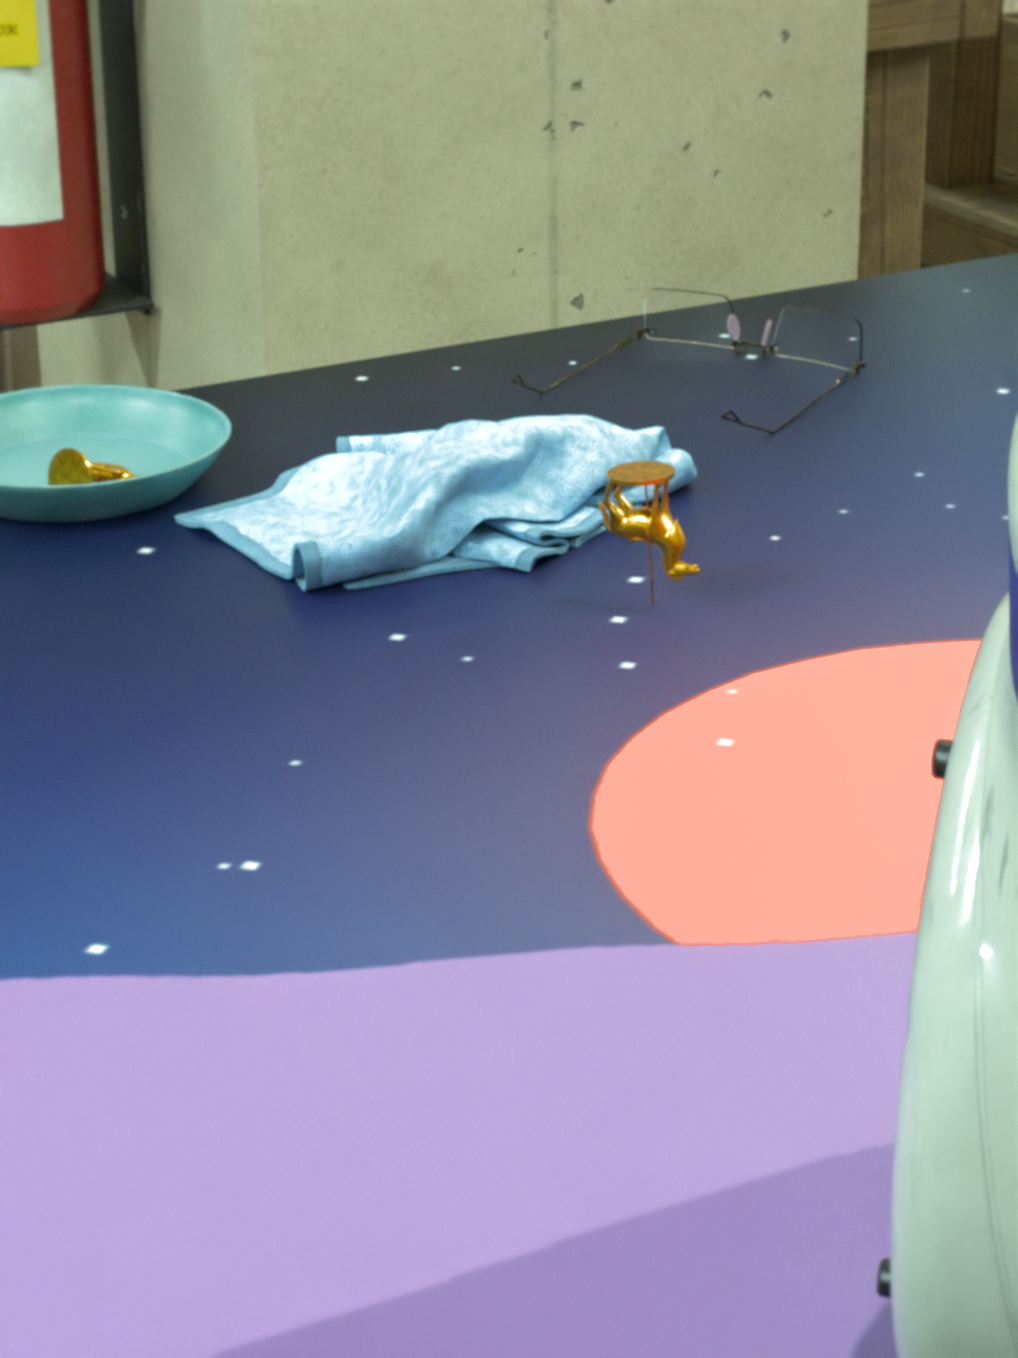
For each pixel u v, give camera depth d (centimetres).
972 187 426.9
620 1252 81.7
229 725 114.1
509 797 108.0
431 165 169.0
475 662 119.5
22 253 175.1
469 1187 84.7
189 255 175.7
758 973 95.9
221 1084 90.0
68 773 110.3
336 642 121.5
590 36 170.9
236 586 127.3
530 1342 78.0
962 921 45.9
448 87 167.7
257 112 162.8
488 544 129.0
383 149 167.2
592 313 177.4
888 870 102.5
